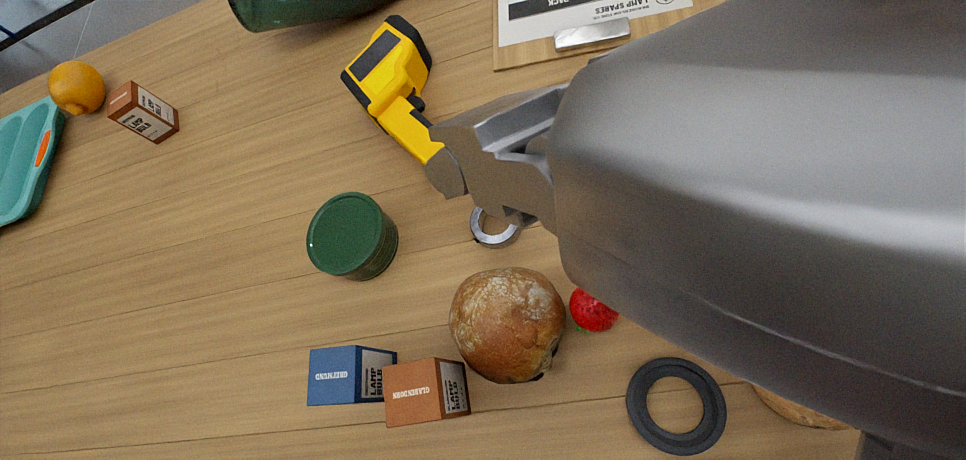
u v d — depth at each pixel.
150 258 0.561
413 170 0.477
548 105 0.093
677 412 0.324
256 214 0.528
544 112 0.093
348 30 0.593
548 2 0.494
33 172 0.678
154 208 0.593
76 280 0.593
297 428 0.415
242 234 0.524
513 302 0.330
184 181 0.592
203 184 0.578
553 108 0.094
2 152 0.761
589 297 0.330
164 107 0.627
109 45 0.796
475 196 0.107
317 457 0.399
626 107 0.053
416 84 0.493
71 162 0.700
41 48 2.886
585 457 0.333
